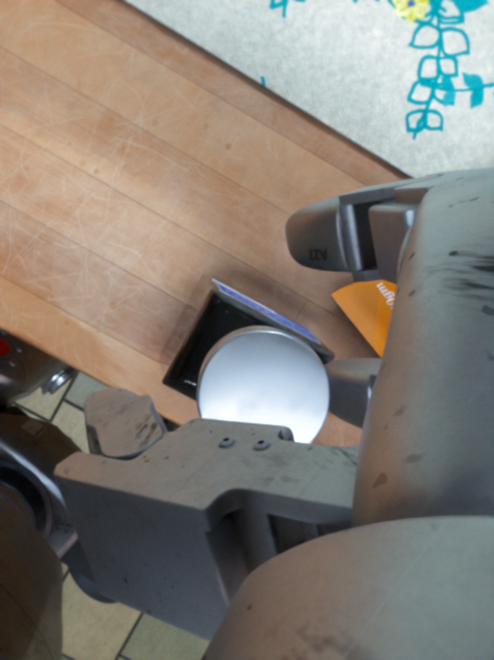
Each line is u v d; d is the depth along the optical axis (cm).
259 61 31.5
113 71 31.4
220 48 31.3
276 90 31.7
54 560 33.9
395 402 5.1
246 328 16.3
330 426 33.7
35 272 32.0
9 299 32.0
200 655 124.1
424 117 32.3
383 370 5.9
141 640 123.0
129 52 31.4
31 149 31.4
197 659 124.1
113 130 31.6
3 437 42.5
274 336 15.0
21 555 30.8
